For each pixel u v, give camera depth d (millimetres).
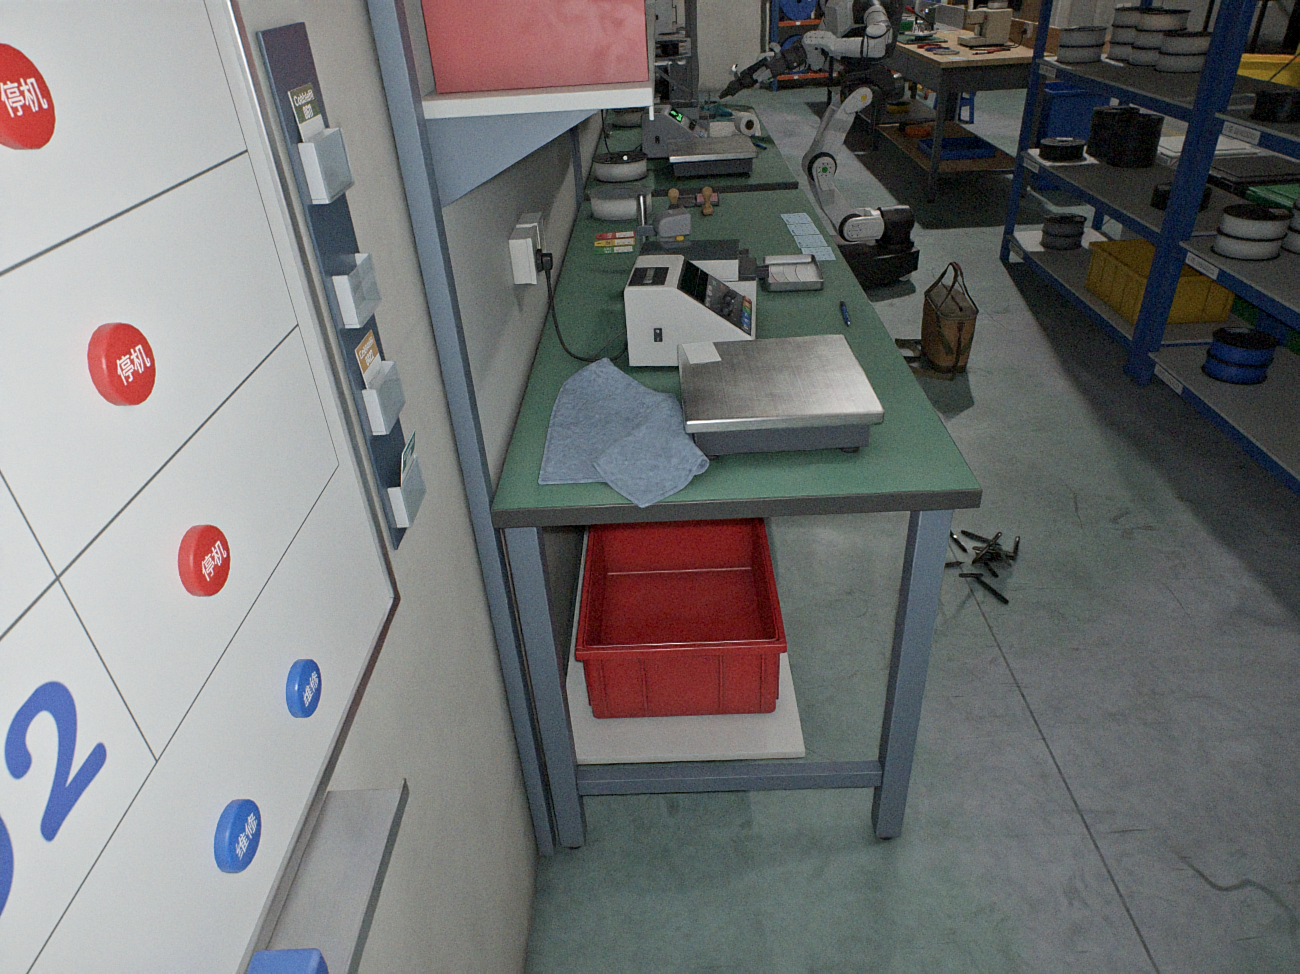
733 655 1633
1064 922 1550
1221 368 2977
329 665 708
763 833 1738
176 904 486
